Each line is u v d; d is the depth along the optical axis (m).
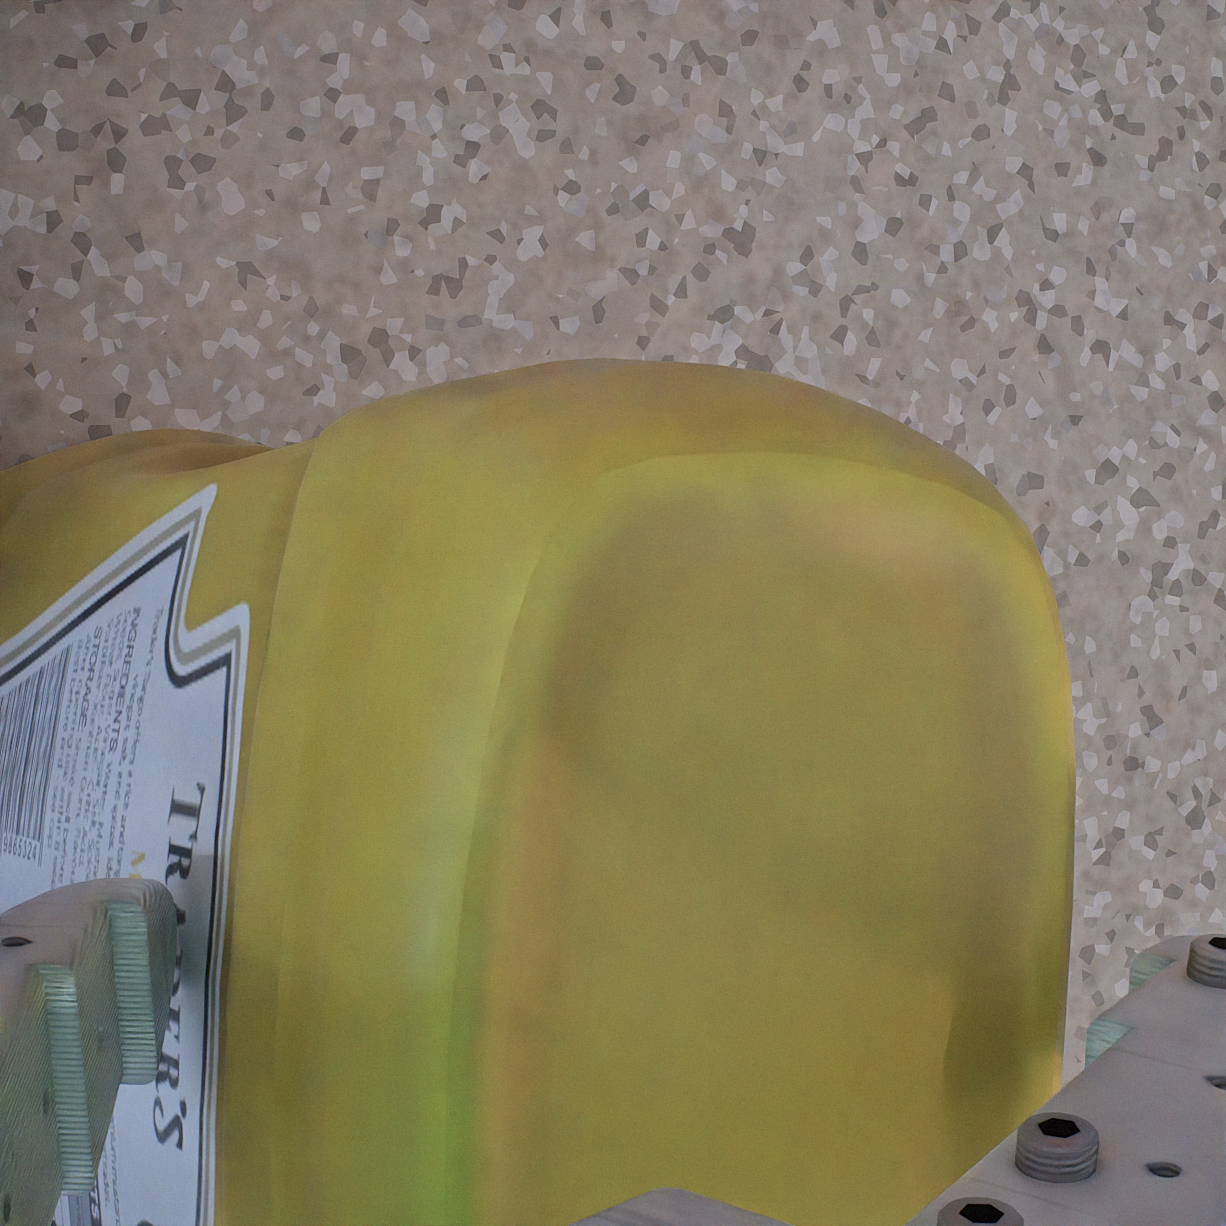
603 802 0.162
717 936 0.165
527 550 0.159
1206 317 0.359
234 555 0.191
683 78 0.327
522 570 0.159
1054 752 0.174
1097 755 0.352
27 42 0.294
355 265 0.310
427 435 0.169
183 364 0.301
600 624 0.161
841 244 0.336
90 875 0.204
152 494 0.210
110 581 0.211
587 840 0.161
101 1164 0.201
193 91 0.302
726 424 0.166
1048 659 0.173
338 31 0.309
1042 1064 0.174
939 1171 0.171
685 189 0.327
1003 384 0.346
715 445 0.164
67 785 0.211
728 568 0.165
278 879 0.167
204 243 0.302
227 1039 0.172
